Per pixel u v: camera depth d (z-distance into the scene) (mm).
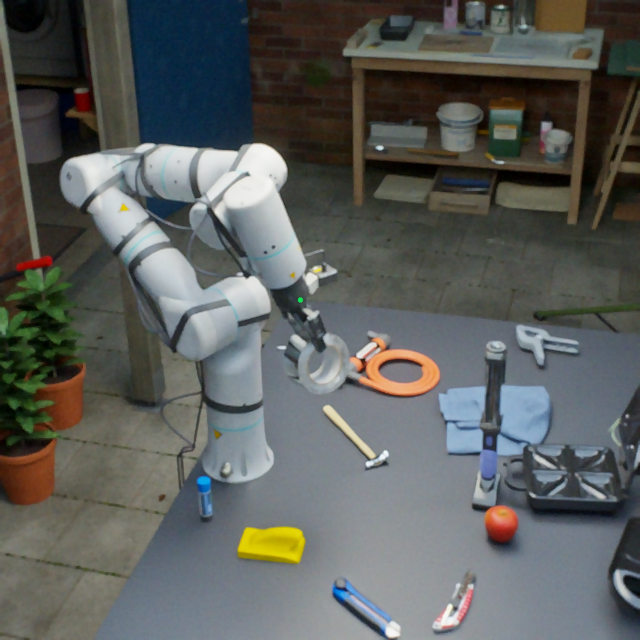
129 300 3818
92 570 3268
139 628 1998
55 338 3752
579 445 2383
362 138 5509
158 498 3565
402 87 5874
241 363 2269
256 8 5906
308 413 2602
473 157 5533
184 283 2204
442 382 2707
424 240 5259
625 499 2288
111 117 3518
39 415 3550
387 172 6053
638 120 5600
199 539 2211
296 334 2207
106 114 3518
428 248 5180
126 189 2342
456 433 2498
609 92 5579
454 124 5508
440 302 4713
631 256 5047
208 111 5681
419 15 5678
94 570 3269
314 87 6014
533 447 2387
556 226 5363
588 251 5106
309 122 6114
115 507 3529
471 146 5623
